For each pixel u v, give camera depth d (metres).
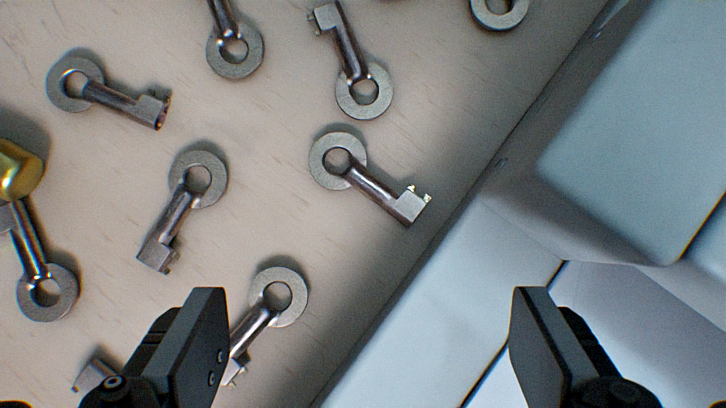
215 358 0.130
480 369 0.196
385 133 0.255
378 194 0.243
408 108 0.256
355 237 0.251
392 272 0.249
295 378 0.246
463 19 0.259
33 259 0.244
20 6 0.265
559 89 0.186
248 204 0.254
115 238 0.254
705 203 0.126
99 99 0.250
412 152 0.254
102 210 0.255
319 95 0.258
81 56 0.262
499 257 0.200
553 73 0.256
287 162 0.255
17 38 0.264
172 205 0.245
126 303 0.251
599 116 0.128
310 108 0.257
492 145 0.254
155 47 0.262
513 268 0.199
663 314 0.193
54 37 0.263
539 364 0.117
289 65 0.259
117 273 0.252
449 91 0.256
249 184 0.255
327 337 0.247
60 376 0.249
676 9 0.130
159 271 0.244
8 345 0.250
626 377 0.192
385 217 0.252
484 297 0.198
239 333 0.239
